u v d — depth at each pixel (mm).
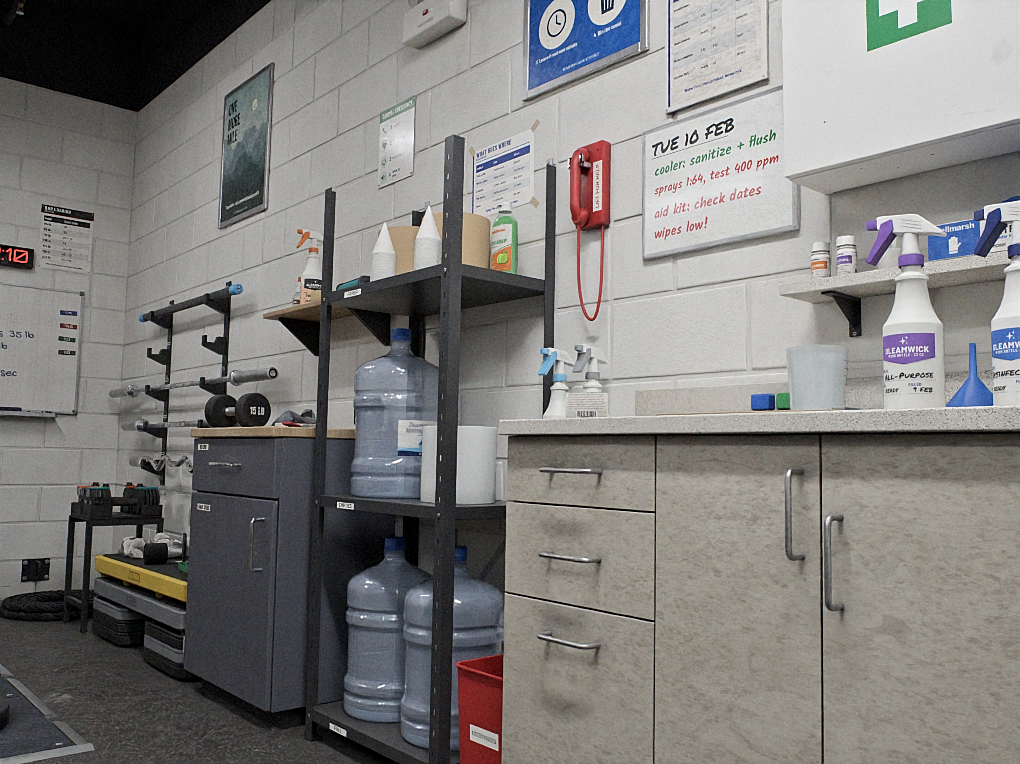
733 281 1965
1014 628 1094
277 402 3604
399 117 3047
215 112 4348
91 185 5092
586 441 1679
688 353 2040
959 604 1146
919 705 1175
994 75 1412
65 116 5016
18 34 4873
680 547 1494
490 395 2572
